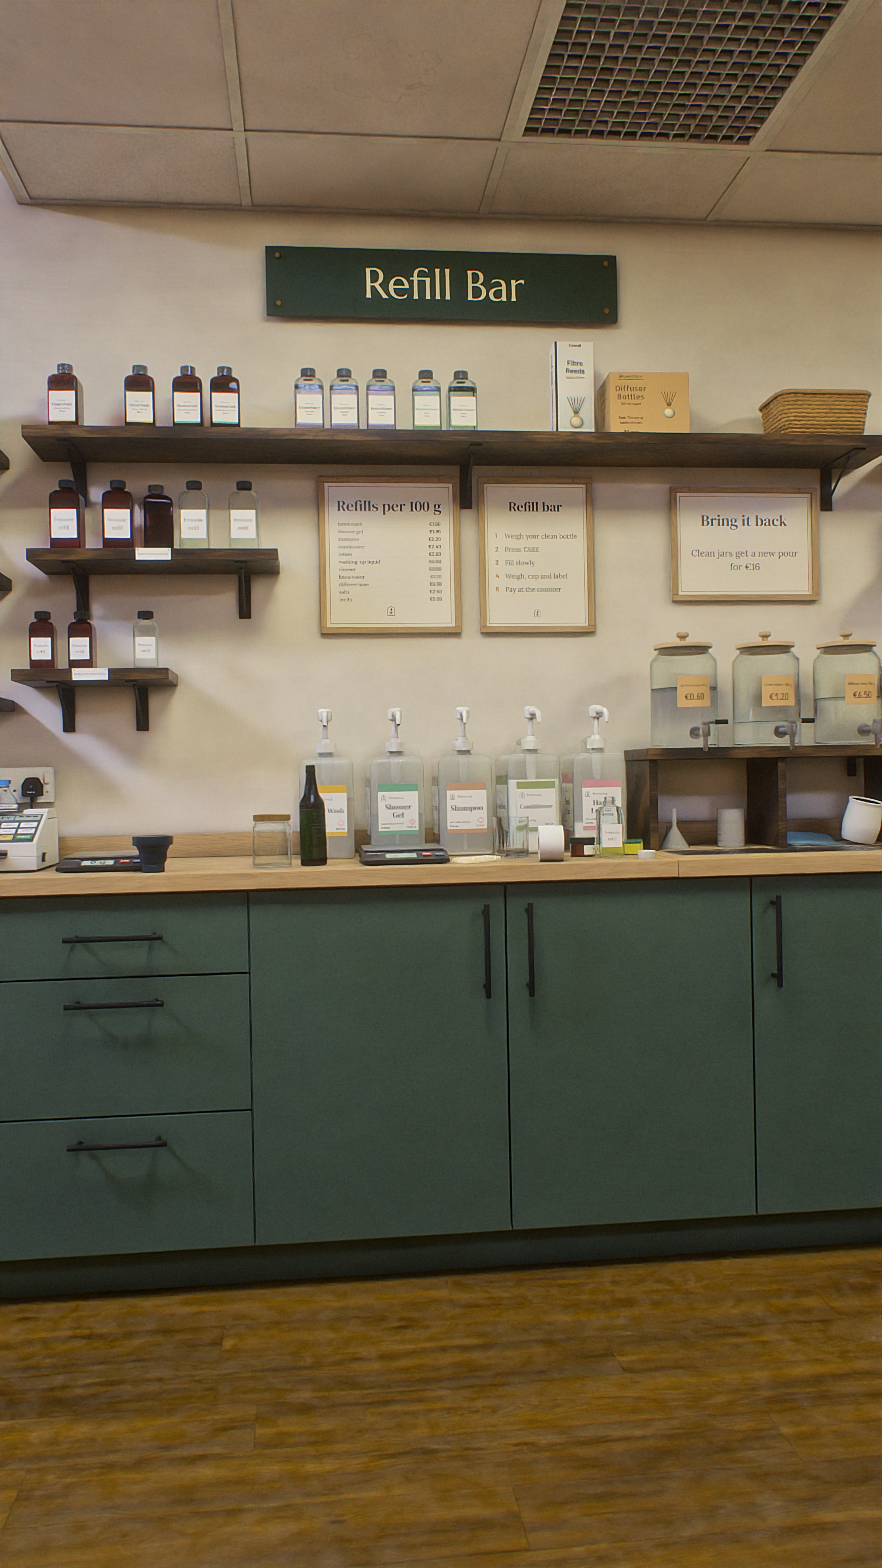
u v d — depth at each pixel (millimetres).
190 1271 2516
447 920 2505
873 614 3127
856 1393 2034
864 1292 2425
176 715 2934
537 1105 2526
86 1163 2426
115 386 2916
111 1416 2007
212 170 2759
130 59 2329
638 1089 2550
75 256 2905
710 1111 2567
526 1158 2524
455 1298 2434
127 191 2850
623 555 3054
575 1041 2535
